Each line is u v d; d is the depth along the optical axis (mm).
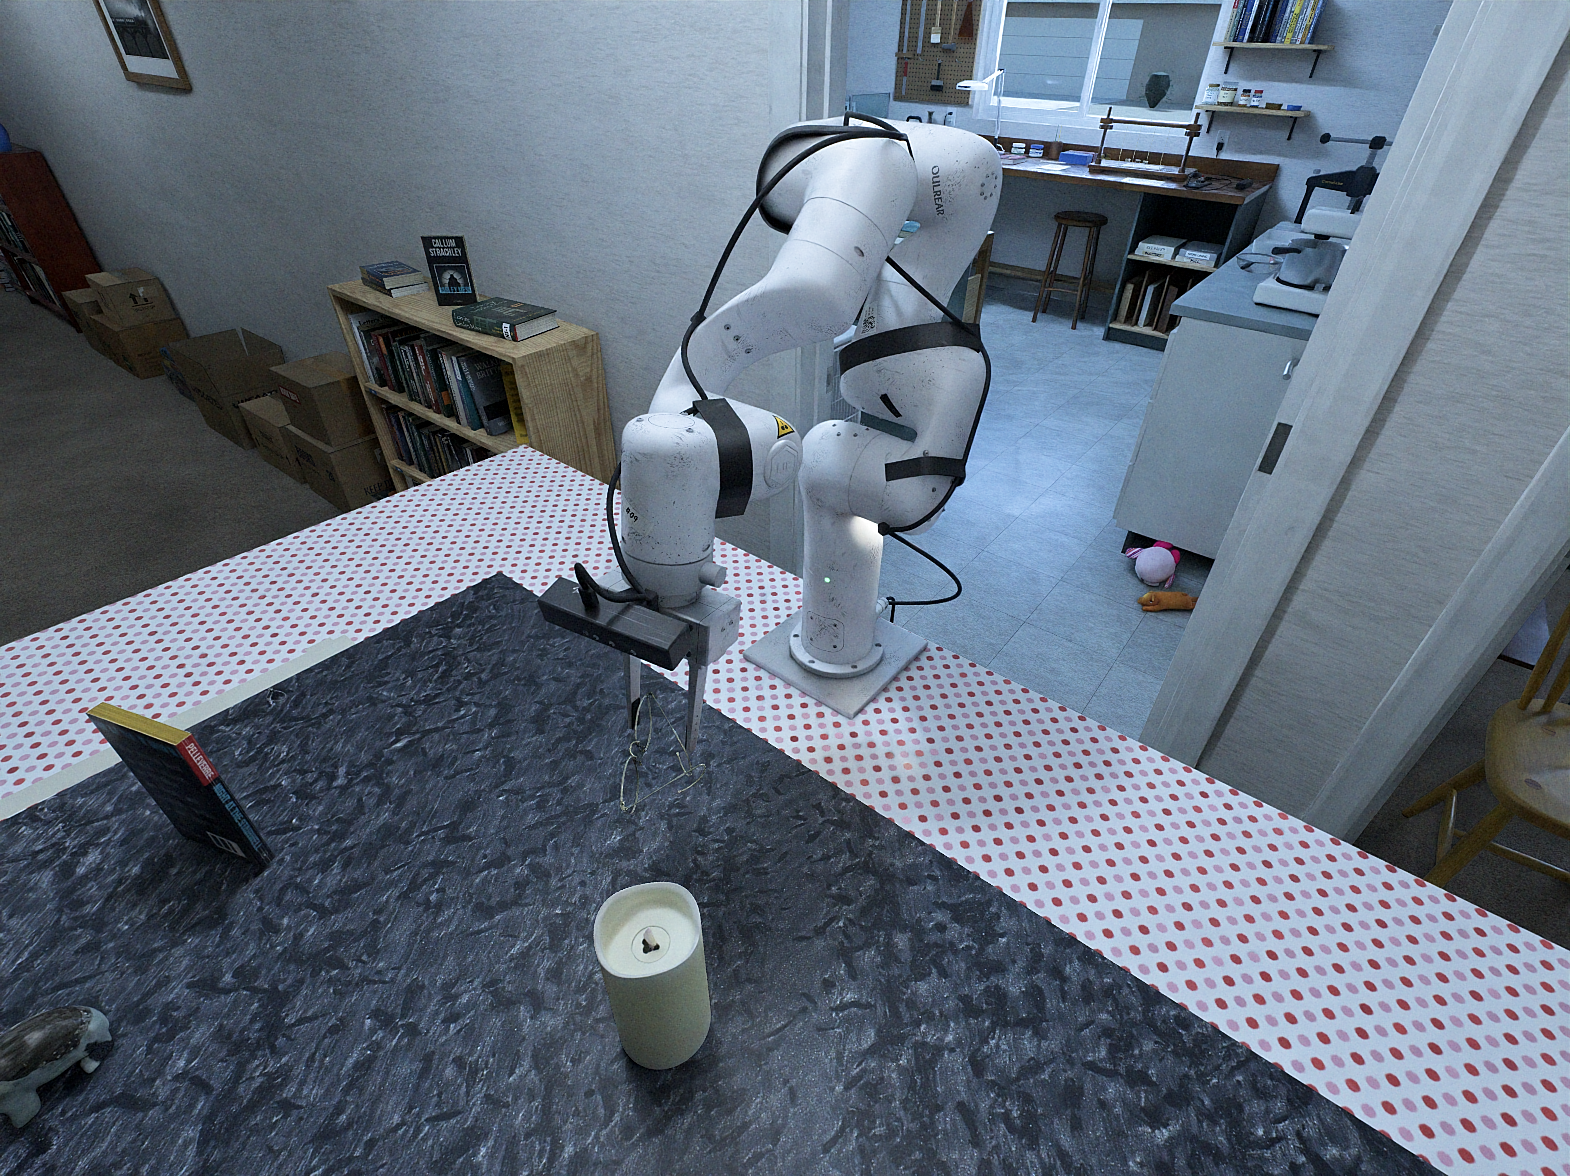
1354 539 1110
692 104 1451
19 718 879
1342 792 1293
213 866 732
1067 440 3619
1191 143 4283
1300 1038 632
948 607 2539
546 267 1948
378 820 779
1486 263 890
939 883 737
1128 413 3900
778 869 745
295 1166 543
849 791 825
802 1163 552
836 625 920
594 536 1222
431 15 1771
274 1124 563
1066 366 4436
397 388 2285
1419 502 1040
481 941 679
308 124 2323
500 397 2057
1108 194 5067
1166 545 2640
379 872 731
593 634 581
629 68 1501
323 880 723
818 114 1345
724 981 656
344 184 2359
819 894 725
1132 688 2245
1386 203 1014
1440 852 1605
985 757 869
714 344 660
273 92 2360
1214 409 2410
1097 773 854
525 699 923
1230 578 1300
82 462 3194
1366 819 1436
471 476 1372
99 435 3400
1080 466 3402
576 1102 580
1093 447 3564
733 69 1364
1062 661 2334
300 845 753
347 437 2783
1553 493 941
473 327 1883
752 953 677
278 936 678
